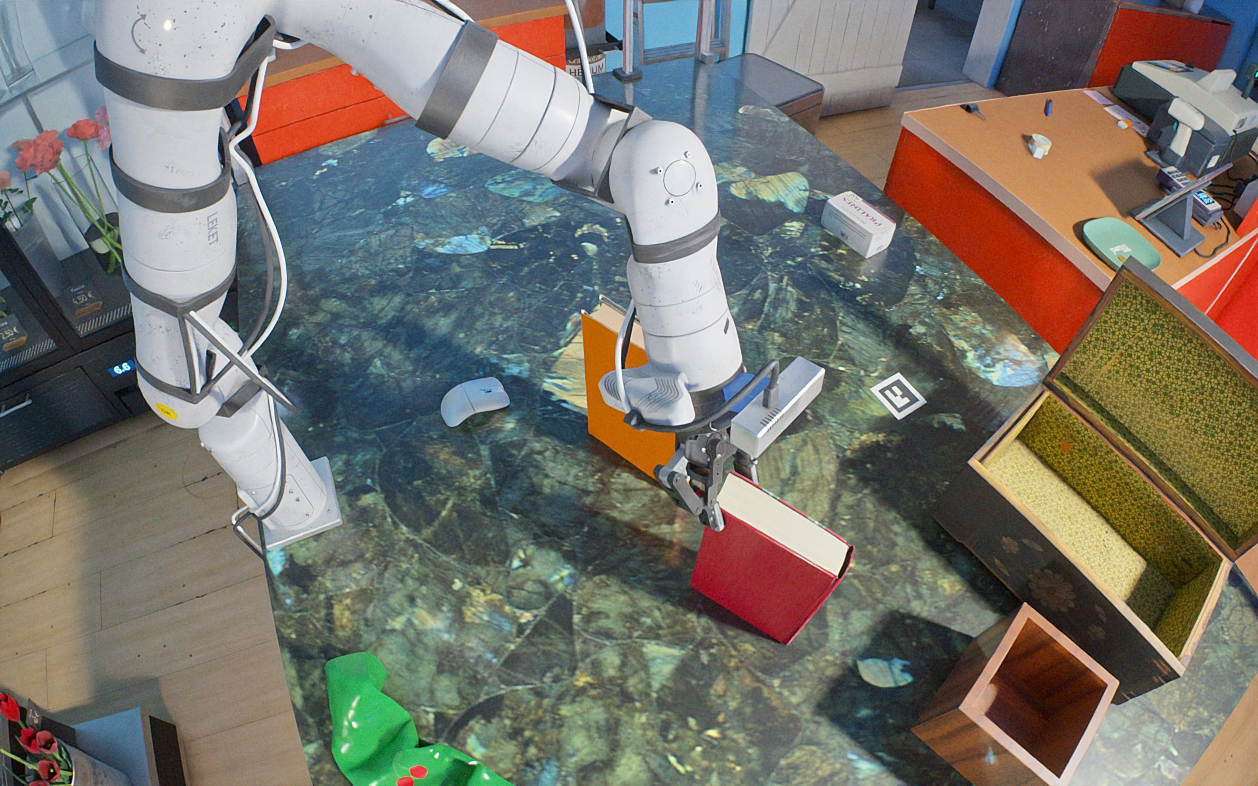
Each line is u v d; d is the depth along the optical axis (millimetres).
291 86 1492
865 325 1026
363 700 608
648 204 400
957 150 1168
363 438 885
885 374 960
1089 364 738
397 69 333
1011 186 1094
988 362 977
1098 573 709
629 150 390
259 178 1334
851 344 999
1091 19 2616
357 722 607
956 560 762
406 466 857
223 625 1430
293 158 1382
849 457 866
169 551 1550
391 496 827
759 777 609
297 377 956
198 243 386
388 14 321
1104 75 2794
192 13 243
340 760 604
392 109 1680
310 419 905
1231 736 1129
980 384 947
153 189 327
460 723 646
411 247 1152
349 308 1052
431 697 663
